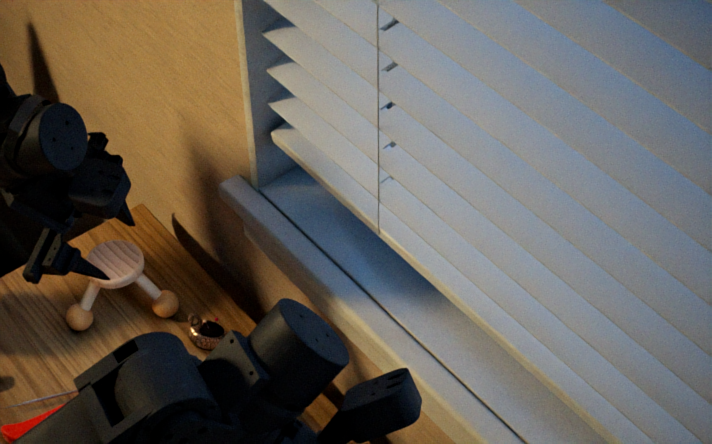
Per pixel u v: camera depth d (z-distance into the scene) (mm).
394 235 1167
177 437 762
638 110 822
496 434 1099
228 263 1514
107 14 1466
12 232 2493
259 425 815
